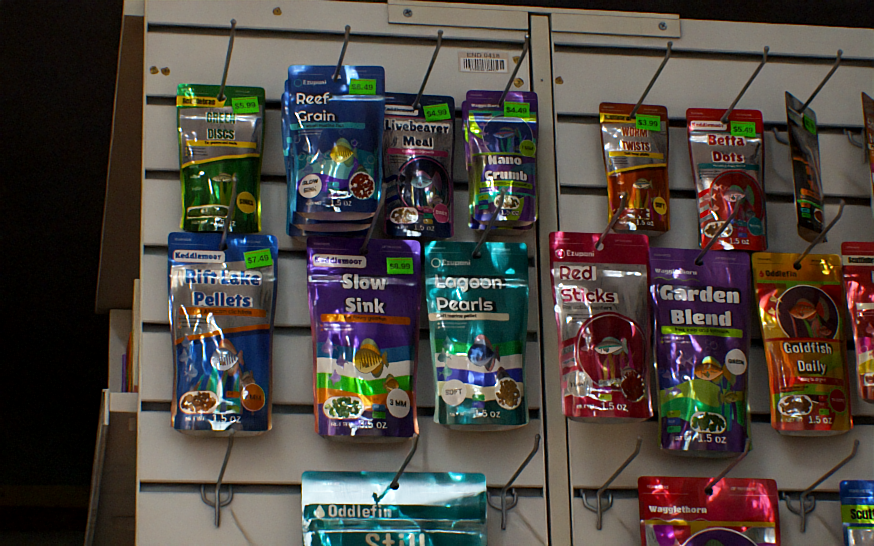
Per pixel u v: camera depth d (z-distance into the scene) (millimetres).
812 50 2281
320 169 2049
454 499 2029
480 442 2090
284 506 2038
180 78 2148
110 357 3099
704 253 2137
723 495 2082
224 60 2162
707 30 2266
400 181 2122
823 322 2158
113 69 6170
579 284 2088
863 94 2190
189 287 2055
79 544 10025
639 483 2068
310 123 2071
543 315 2139
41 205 7226
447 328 2083
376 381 2045
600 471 2102
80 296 8188
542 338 2136
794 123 2182
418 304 2093
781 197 2238
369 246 2100
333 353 2050
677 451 2098
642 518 2058
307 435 2062
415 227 2107
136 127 2466
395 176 2123
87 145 6722
